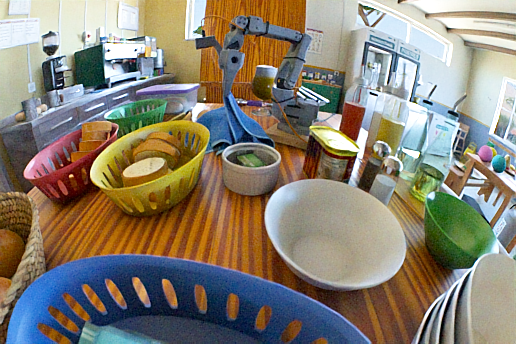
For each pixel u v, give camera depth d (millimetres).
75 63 1346
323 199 231
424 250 200
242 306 119
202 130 343
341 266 185
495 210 1638
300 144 448
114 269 110
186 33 2792
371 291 160
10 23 421
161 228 219
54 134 919
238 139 421
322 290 166
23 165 829
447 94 3160
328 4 2505
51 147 260
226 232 226
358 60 2616
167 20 2602
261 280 111
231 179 284
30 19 606
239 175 273
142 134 329
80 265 98
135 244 192
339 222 224
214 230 227
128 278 115
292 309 104
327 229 227
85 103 1204
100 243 182
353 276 165
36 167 212
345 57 3001
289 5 1318
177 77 3162
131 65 2014
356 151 252
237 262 191
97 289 105
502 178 896
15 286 57
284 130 489
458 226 201
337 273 178
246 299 116
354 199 218
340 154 254
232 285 116
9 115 739
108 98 1508
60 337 80
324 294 162
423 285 155
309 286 170
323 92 2939
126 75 1788
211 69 1516
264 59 1501
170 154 292
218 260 191
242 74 1543
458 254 134
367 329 126
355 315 140
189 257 190
